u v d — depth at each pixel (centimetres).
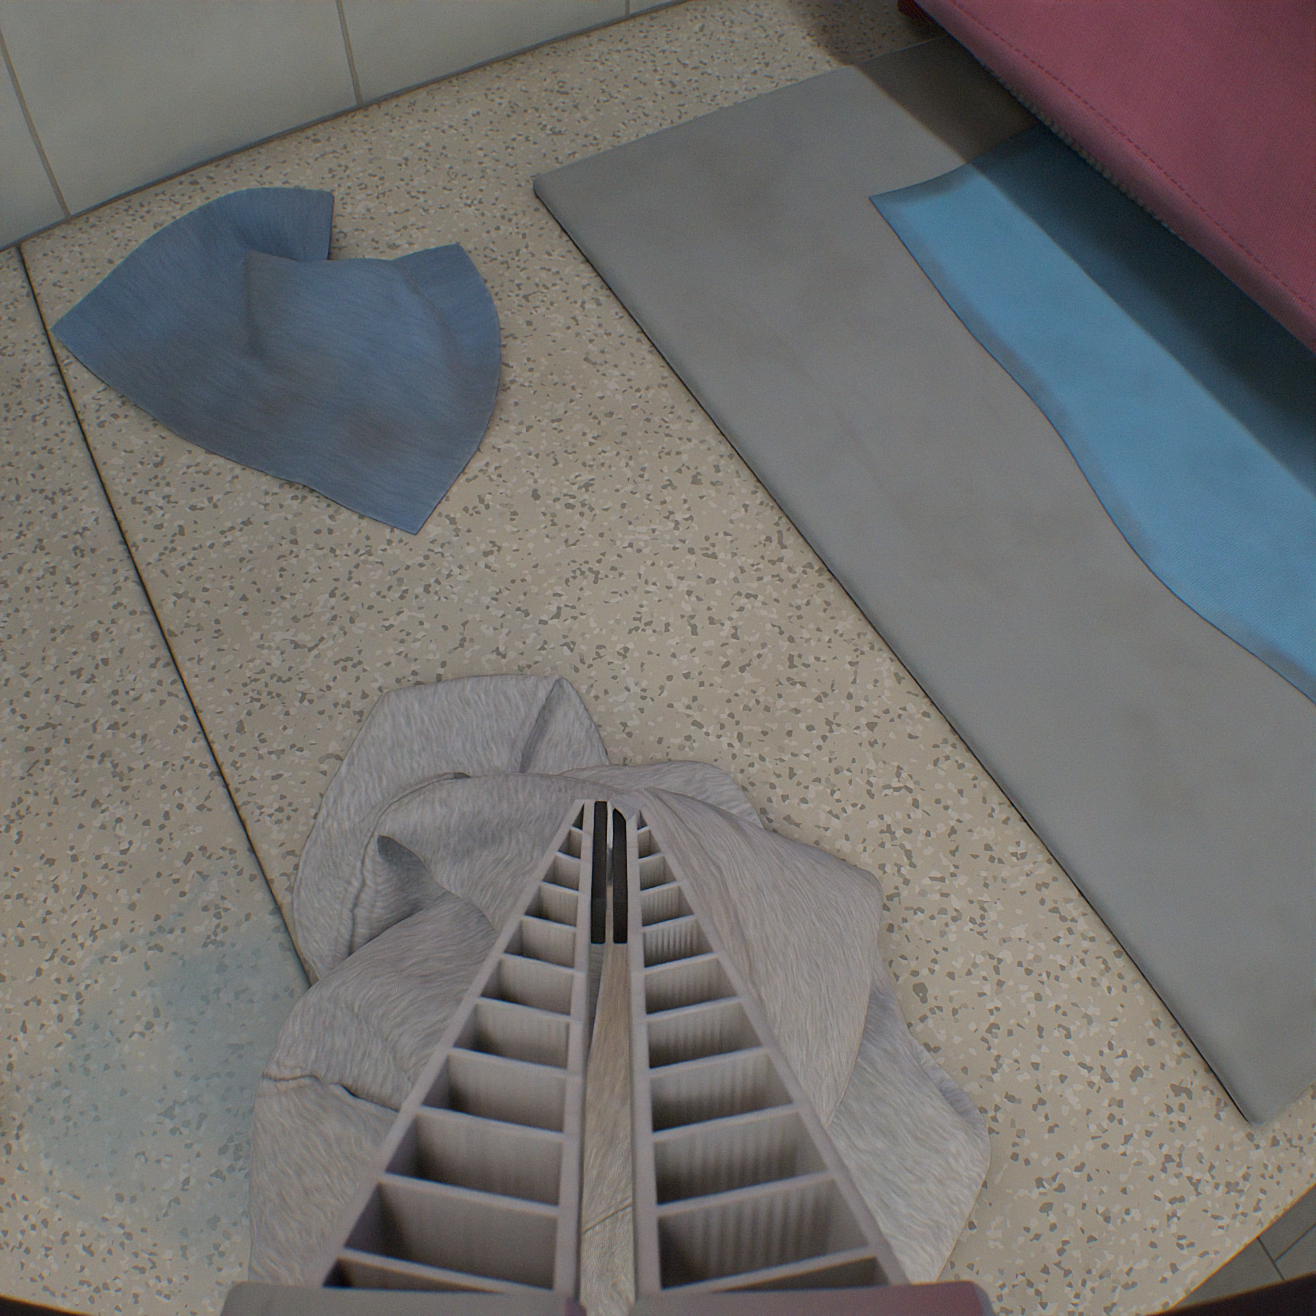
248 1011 34.9
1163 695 39.2
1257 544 42.2
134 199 53.5
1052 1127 33.1
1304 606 40.9
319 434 45.6
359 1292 8.4
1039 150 53.4
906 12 58.4
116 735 39.6
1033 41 43.5
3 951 35.7
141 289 49.7
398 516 44.0
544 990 13.7
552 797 34.4
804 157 53.2
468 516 44.2
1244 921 35.2
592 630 41.6
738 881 22.2
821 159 53.1
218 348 48.1
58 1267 30.8
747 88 57.2
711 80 57.6
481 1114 12.0
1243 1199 31.7
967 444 44.7
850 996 28.8
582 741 39.2
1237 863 36.2
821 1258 9.2
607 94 57.0
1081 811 37.1
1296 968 34.4
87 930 36.2
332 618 41.9
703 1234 9.9
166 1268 31.1
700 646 41.3
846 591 42.4
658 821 19.1
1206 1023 33.7
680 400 47.0
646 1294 8.8
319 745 39.4
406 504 44.3
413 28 54.8
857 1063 32.4
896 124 54.4
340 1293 8.3
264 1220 30.4
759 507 44.3
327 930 34.5
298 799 38.4
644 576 42.8
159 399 46.6
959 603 41.1
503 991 14.0
